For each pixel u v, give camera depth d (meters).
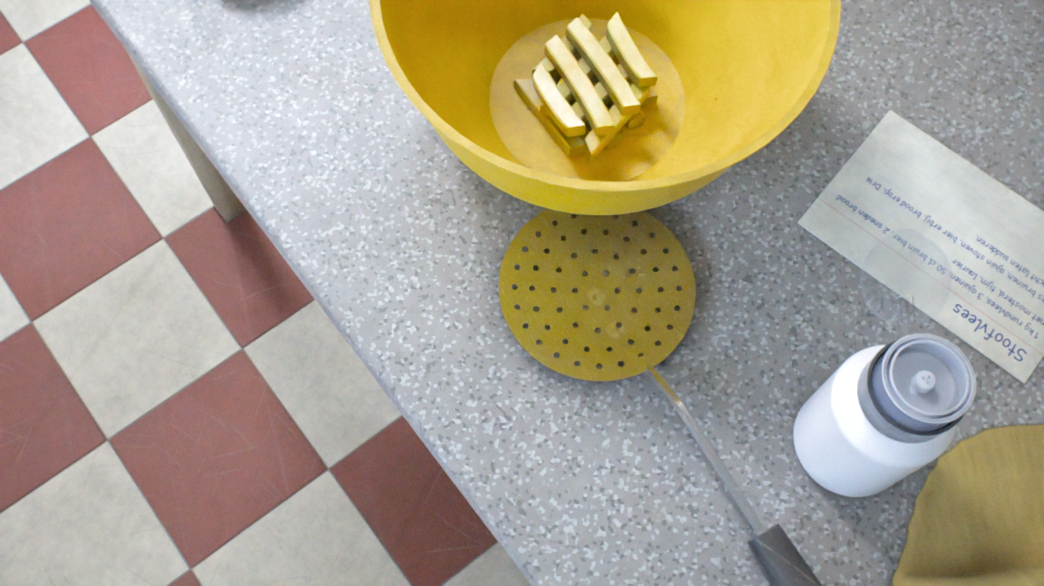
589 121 0.613
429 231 0.615
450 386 0.580
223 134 0.638
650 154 0.631
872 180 0.629
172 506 1.328
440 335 0.591
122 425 1.367
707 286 0.604
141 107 1.547
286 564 1.303
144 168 1.509
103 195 1.492
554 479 0.561
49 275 1.445
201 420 1.371
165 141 1.526
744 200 0.625
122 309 1.427
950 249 0.613
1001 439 0.569
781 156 0.636
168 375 1.393
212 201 1.456
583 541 0.549
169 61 0.657
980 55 0.665
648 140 0.635
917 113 0.649
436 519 1.326
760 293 0.602
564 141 0.623
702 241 0.614
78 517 1.322
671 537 0.550
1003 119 0.648
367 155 0.634
